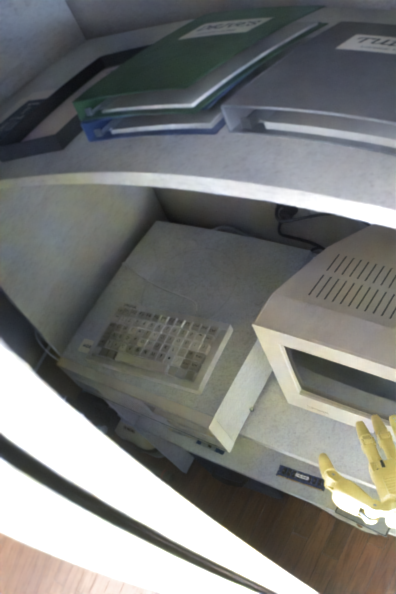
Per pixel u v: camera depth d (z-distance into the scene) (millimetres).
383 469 541
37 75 618
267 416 1036
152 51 398
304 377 883
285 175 361
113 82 372
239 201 1109
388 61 375
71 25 624
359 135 362
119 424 1742
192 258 1051
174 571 381
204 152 386
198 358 918
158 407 919
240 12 424
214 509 1792
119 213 1085
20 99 575
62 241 949
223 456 1405
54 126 471
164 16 601
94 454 255
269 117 382
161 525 344
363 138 364
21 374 188
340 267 812
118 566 305
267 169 366
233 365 937
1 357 173
